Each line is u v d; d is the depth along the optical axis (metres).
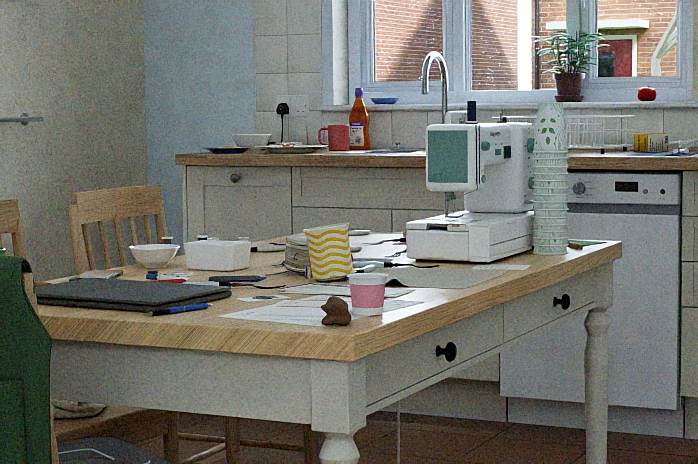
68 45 5.482
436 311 2.384
